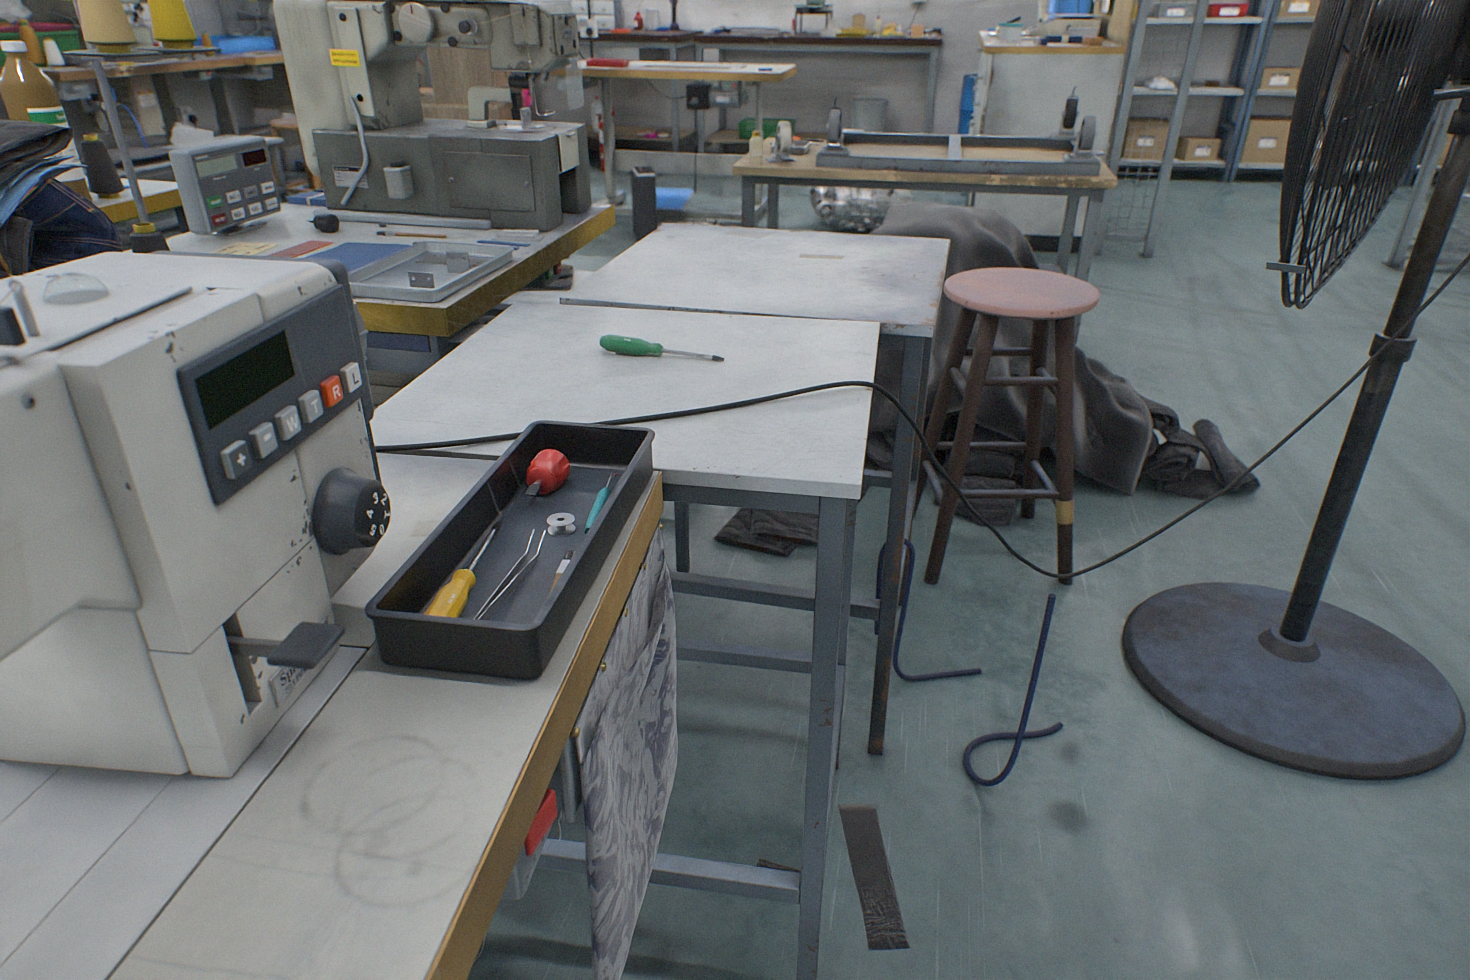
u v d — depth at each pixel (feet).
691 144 24.020
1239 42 20.721
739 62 22.938
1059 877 4.542
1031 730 5.430
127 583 1.471
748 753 5.245
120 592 1.458
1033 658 6.014
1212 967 4.149
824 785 3.354
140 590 1.496
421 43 5.217
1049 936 4.263
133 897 1.461
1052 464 8.481
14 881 1.490
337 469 1.919
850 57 22.416
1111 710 5.590
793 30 22.099
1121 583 6.785
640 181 15.369
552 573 2.231
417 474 2.709
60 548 1.345
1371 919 4.380
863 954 4.172
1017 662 5.976
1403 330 4.445
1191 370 10.594
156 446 1.437
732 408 3.238
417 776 1.676
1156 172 21.930
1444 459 8.613
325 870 1.501
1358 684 5.578
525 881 1.831
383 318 4.196
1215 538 7.354
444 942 1.393
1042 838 4.746
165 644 1.542
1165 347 11.272
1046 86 14.301
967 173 9.905
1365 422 5.086
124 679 1.589
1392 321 4.874
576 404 3.259
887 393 3.460
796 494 2.841
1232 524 7.548
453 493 2.609
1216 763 5.222
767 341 3.859
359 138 5.363
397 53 5.420
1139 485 8.086
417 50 5.603
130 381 1.379
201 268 1.779
